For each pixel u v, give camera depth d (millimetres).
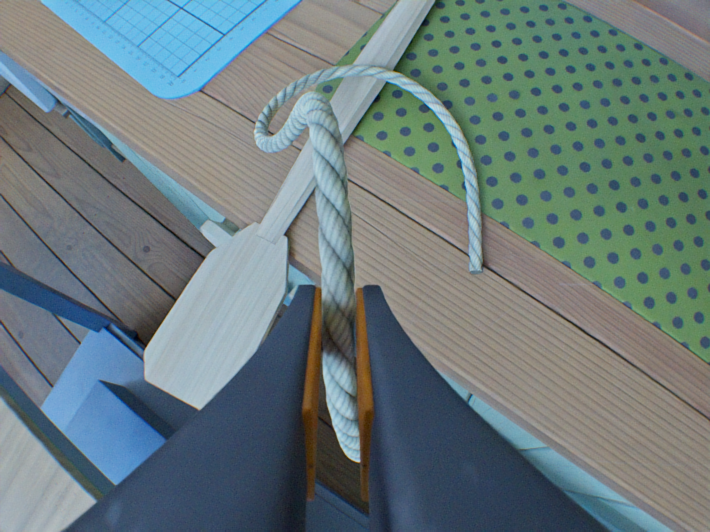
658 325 239
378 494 60
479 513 51
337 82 307
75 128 1474
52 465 341
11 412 358
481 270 257
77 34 362
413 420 67
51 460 342
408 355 83
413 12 303
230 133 308
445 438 64
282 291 268
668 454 221
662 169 263
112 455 897
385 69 288
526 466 59
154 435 899
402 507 53
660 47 289
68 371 1070
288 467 60
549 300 253
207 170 302
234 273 275
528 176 273
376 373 79
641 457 223
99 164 1413
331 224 101
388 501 55
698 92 275
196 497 53
